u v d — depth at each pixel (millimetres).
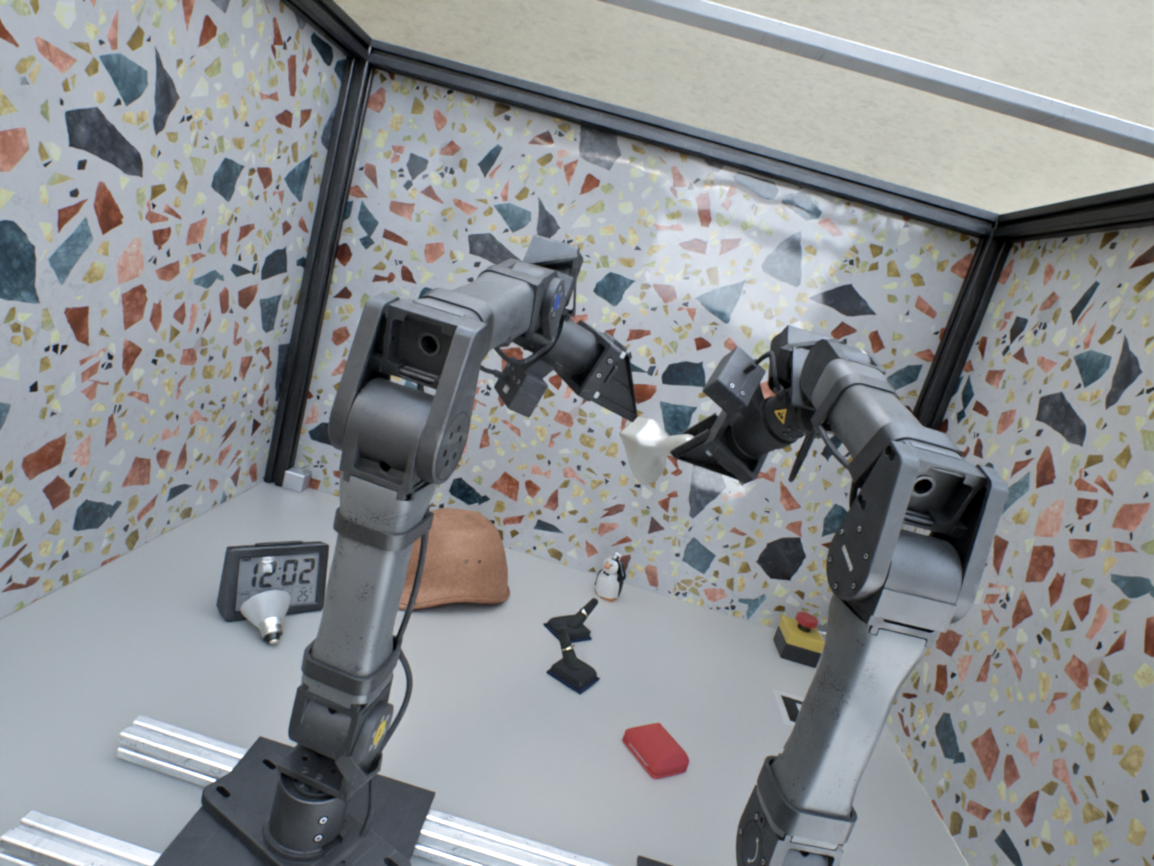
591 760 822
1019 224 1061
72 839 520
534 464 1323
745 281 1224
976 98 712
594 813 740
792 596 1328
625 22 1316
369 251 1273
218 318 1028
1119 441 782
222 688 765
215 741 652
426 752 759
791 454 1275
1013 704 828
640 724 919
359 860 555
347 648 522
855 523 503
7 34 583
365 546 502
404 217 1256
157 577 933
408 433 471
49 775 598
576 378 813
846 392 603
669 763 828
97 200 736
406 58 1174
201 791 628
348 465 487
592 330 814
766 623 1343
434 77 1167
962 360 1178
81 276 745
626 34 1320
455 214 1247
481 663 954
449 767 747
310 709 541
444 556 1045
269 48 955
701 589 1341
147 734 636
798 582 1321
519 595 1181
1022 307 1056
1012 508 941
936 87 714
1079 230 945
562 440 1309
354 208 1260
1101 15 1232
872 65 708
